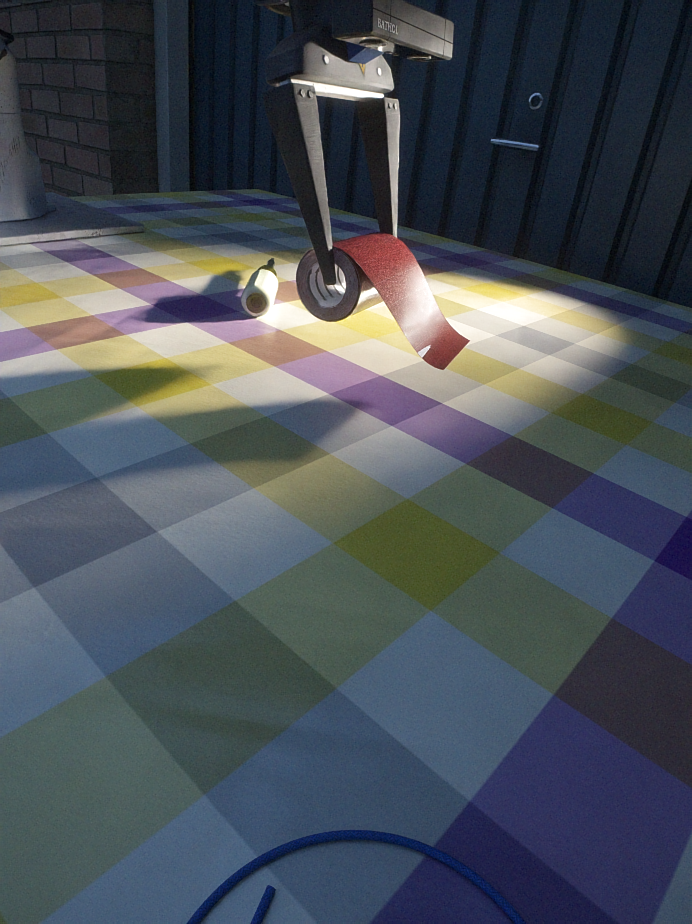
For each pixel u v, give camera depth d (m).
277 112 0.390
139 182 1.730
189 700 0.226
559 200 1.067
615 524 0.358
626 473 0.413
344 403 0.459
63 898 0.164
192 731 0.215
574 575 0.313
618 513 0.368
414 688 0.242
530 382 0.537
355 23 0.352
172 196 1.197
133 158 1.683
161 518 0.317
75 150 1.763
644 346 0.670
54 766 0.197
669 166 0.927
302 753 0.212
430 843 0.189
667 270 0.992
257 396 0.453
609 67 0.938
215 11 1.508
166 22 1.516
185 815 0.189
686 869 0.188
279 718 0.223
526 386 0.528
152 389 0.445
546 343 0.637
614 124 0.961
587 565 0.321
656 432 0.476
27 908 0.160
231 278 0.721
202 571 0.287
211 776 0.201
